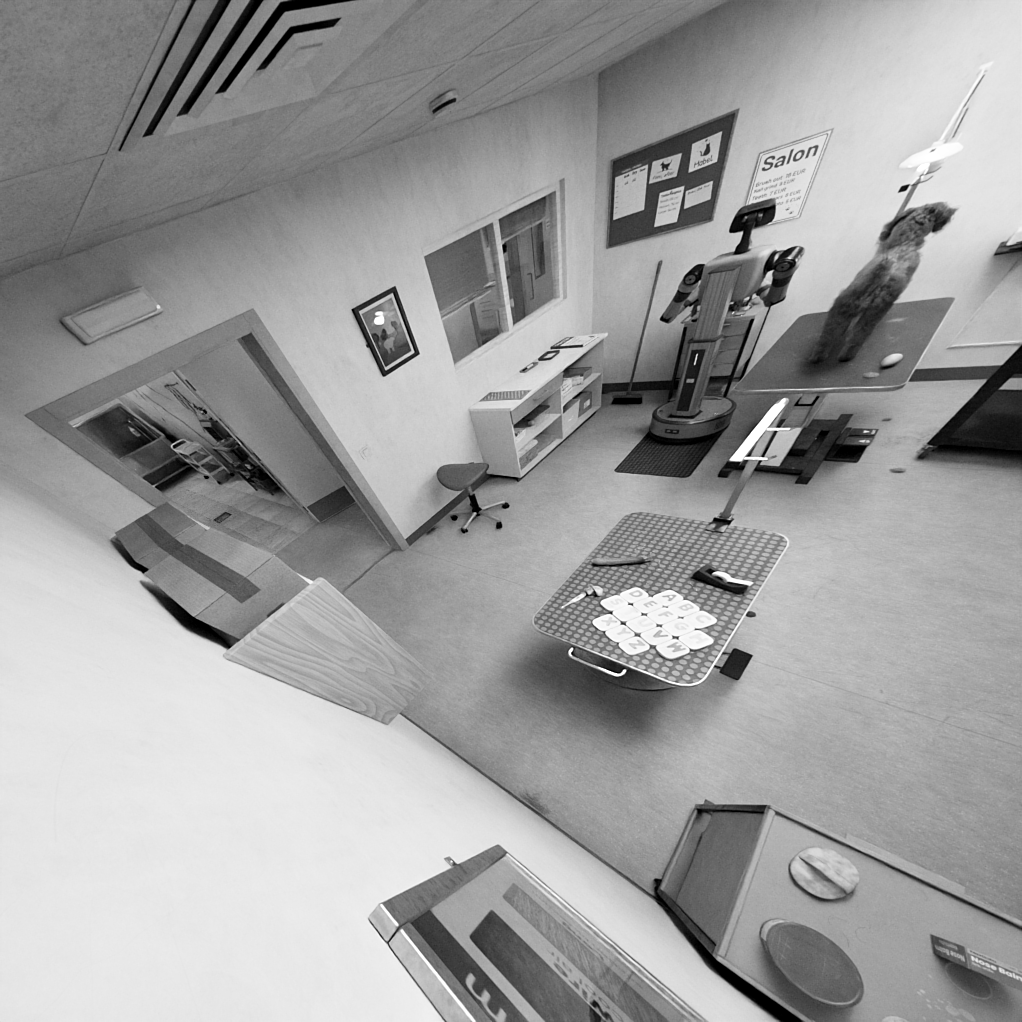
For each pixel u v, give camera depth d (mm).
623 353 3610
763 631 1826
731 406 2768
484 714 1974
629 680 1848
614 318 3404
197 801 234
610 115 2443
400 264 2031
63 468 1484
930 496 2040
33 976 110
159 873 168
